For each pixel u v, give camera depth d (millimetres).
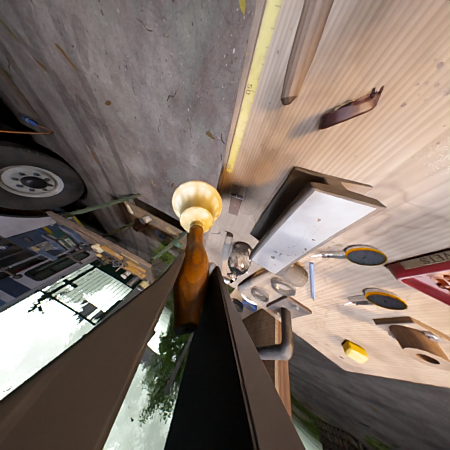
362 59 159
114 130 1445
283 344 385
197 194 163
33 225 2210
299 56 157
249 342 55
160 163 1406
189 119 1028
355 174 200
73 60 1237
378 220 221
